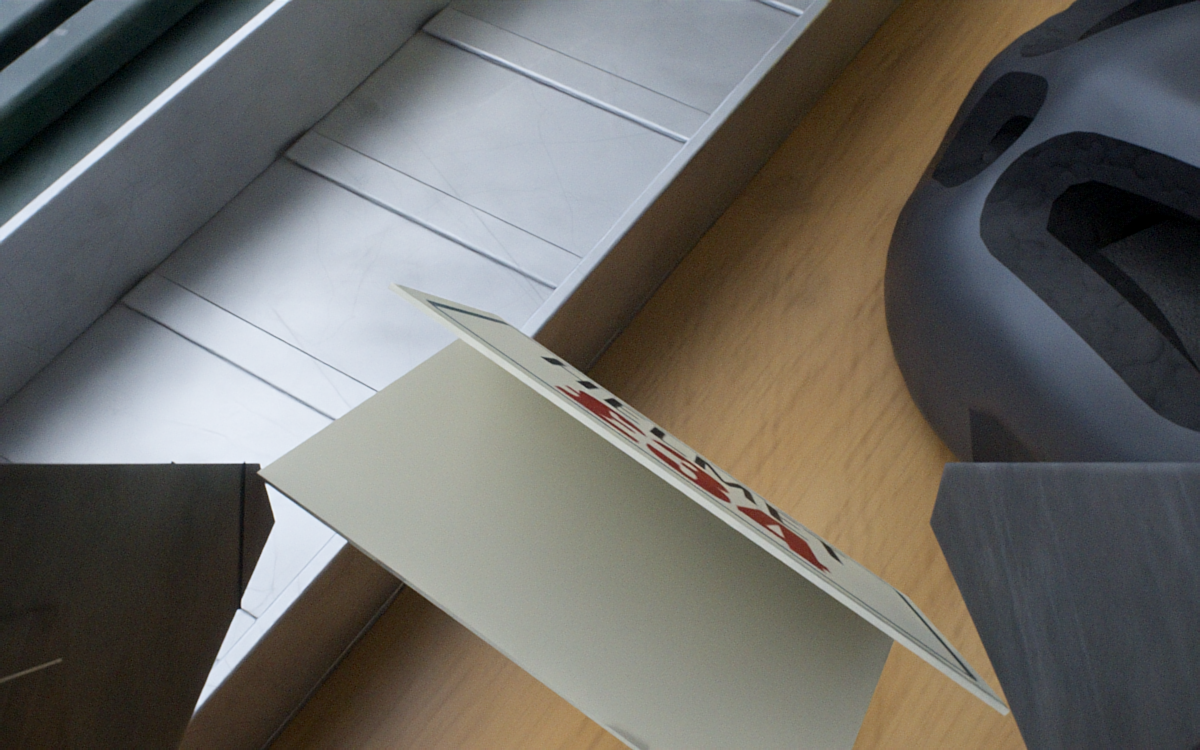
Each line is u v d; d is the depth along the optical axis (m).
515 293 0.260
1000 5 0.305
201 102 0.248
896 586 0.225
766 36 0.297
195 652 0.110
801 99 0.273
